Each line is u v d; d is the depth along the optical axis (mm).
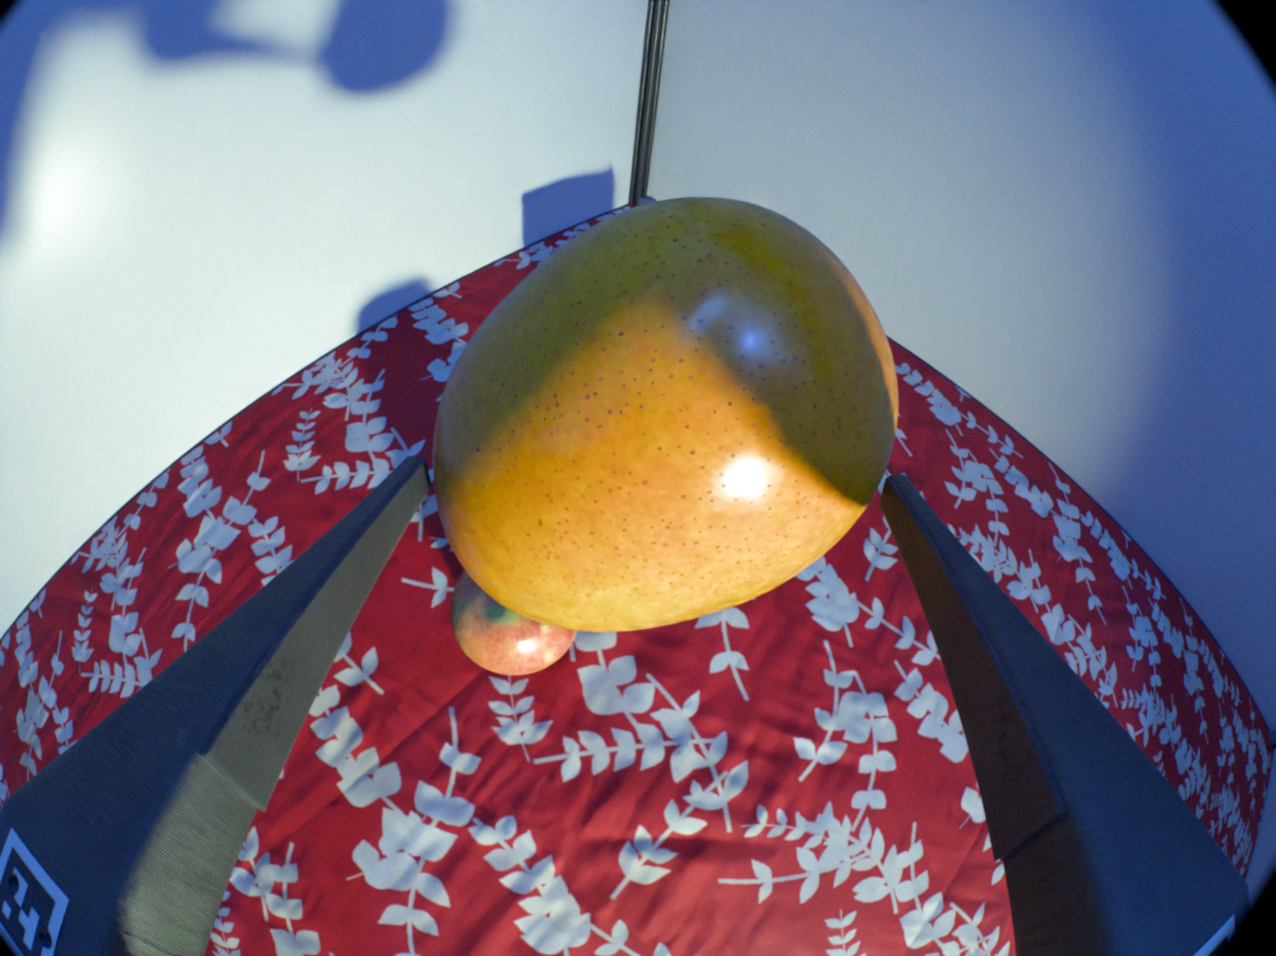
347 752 292
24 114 103
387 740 302
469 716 319
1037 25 229
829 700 339
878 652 361
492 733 314
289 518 391
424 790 286
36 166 143
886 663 356
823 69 428
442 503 97
